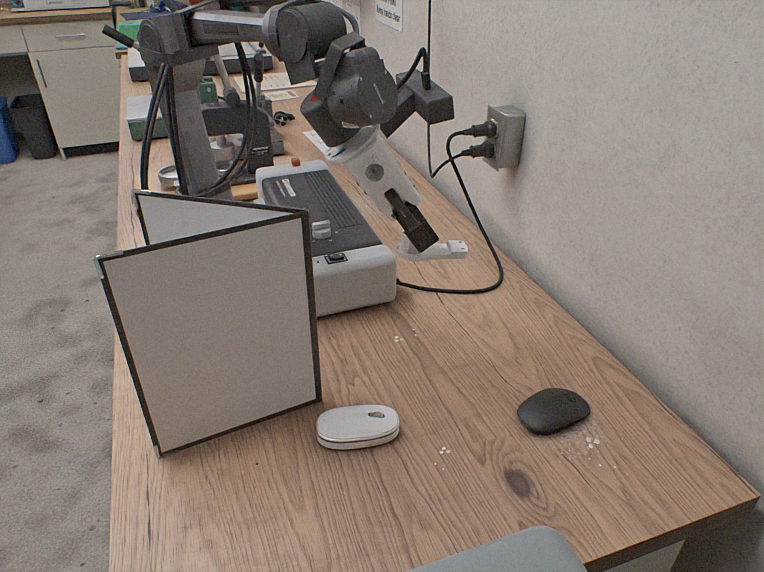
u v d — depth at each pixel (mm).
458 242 793
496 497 683
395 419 757
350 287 946
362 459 730
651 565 710
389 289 976
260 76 1535
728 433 737
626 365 897
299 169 1251
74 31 3581
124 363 882
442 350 903
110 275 583
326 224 996
